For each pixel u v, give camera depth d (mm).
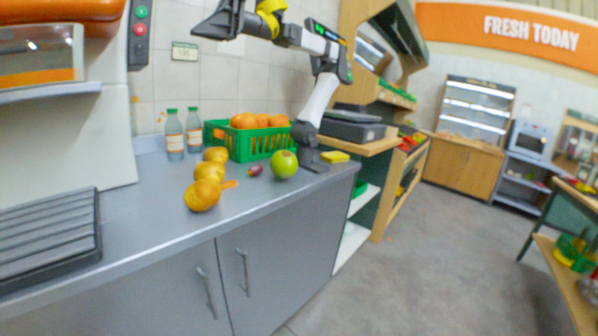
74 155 316
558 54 1441
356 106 1179
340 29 1330
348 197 873
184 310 363
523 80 1954
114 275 221
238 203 431
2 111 170
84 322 196
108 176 390
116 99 359
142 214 341
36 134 239
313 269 838
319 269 897
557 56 1461
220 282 428
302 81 1252
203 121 794
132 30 334
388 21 1641
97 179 370
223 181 527
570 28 1174
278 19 450
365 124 908
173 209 376
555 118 1727
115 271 221
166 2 545
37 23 140
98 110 334
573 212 1441
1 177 189
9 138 193
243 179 553
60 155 290
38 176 257
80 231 221
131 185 440
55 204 258
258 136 692
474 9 2100
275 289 639
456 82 2427
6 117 179
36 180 255
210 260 388
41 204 245
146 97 632
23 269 127
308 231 682
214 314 383
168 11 566
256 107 1052
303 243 682
